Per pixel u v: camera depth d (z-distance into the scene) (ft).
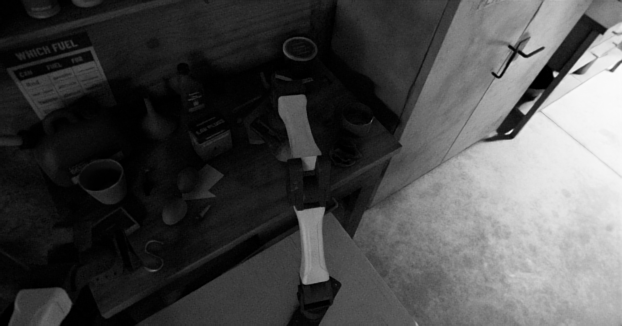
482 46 4.539
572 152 8.686
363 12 4.618
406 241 6.929
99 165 3.504
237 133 4.224
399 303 3.572
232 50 4.419
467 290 6.562
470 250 6.992
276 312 3.390
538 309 6.535
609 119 9.470
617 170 8.553
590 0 5.708
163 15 3.614
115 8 2.891
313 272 3.019
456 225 7.246
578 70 9.243
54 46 3.234
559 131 9.010
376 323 3.446
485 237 7.181
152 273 3.286
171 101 4.356
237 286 3.471
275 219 3.752
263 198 3.820
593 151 8.787
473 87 5.400
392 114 5.036
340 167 4.146
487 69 5.210
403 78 4.562
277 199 3.834
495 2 3.920
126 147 3.726
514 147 8.545
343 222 5.807
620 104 9.845
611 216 7.824
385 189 6.474
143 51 3.759
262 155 4.104
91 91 3.735
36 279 2.098
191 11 3.756
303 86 3.078
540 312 6.510
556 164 8.422
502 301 6.533
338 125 4.473
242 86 4.623
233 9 4.027
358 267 3.715
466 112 6.057
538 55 6.151
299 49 4.656
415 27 4.065
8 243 4.644
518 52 5.371
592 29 6.561
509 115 9.097
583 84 10.109
